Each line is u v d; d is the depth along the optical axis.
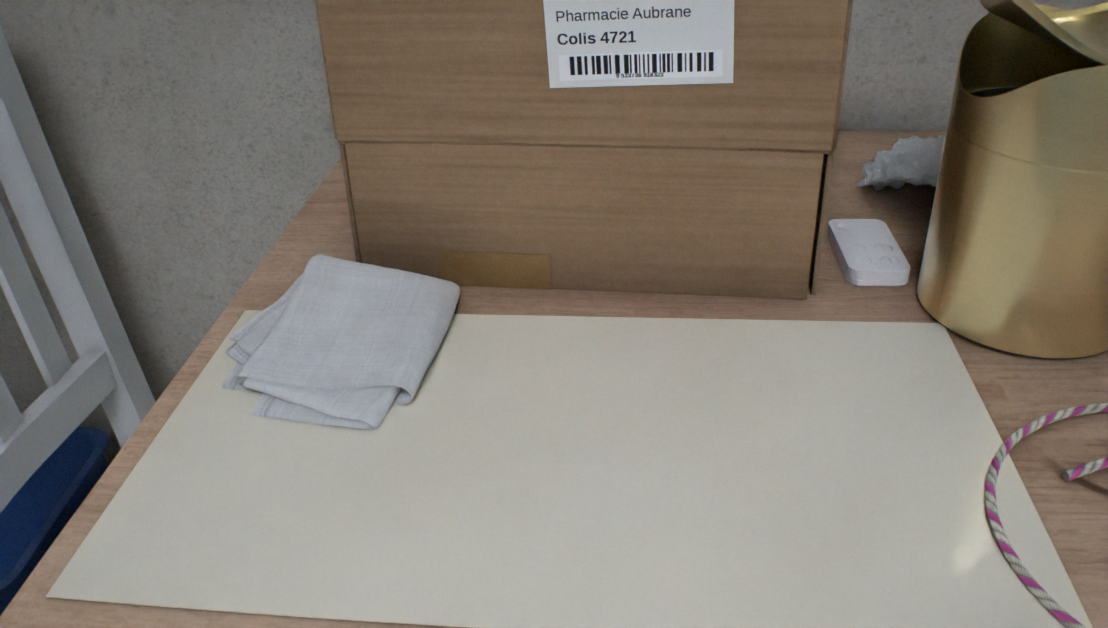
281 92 0.852
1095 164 0.438
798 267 0.551
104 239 0.952
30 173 0.772
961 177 0.490
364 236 0.584
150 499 0.423
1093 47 0.464
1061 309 0.479
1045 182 0.452
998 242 0.480
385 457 0.445
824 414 0.462
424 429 0.463
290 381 0.483
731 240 0.549
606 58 0.503
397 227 0.577
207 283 0.968
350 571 0.382
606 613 0.358
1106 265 0.465
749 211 0.538
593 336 0.532
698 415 0.465
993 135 0.463
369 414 0.463
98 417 1.080
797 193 0.528
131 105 0.872
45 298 0.998
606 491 0.419
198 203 0.920
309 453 0.449
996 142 0.462
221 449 0.454
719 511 0.405
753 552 0.383
